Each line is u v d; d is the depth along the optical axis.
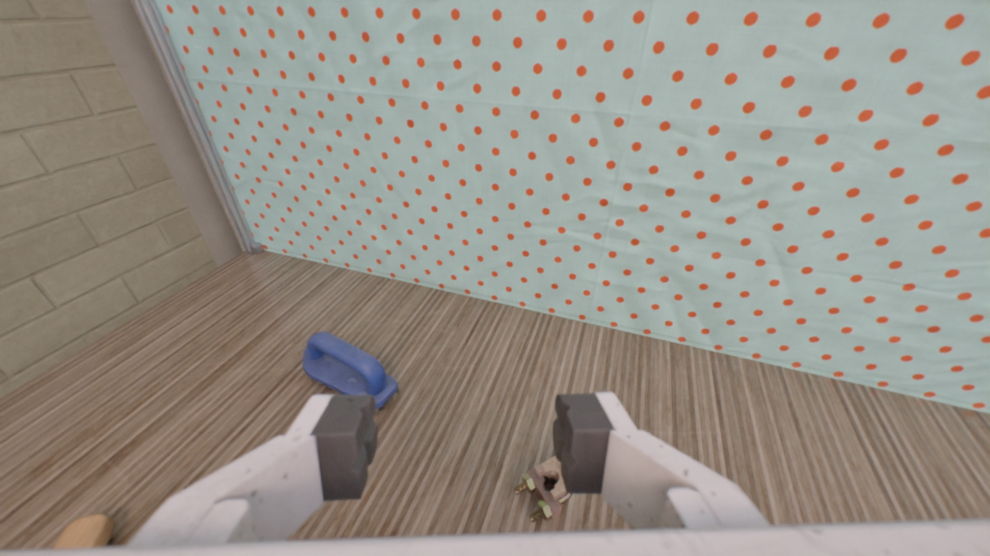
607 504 0.426
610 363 0.591
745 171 0.458
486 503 0.426
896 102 0.382
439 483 0.443
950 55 0.352
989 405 0.517
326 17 0.521
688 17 0.398
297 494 0.079
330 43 0.540
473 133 0.543
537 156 0.531
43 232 0.700
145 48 0.785
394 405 0.528
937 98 0.371
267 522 0.073
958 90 0.363
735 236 0.503
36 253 0.697
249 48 0.586
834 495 0.435
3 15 0.608
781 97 0.409
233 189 0.775
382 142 0.601
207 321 0.664
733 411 0.523
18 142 0.650
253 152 0.702
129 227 0.822
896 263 0.460
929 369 0.516
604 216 0.548
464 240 0.654
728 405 0.531
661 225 0.528
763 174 0.454
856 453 0.475
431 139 0.570
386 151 0.607
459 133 0.550
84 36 0.699
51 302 0.730
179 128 0.873
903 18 0.349
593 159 0.509
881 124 0.394
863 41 0.366
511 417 0.514
